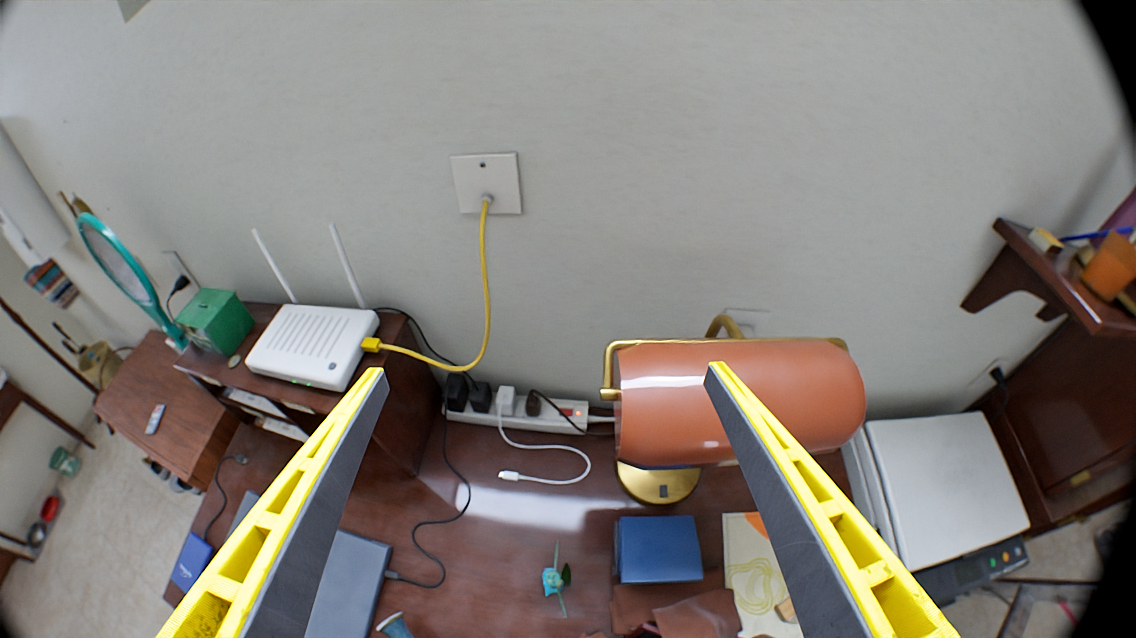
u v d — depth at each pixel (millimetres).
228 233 464
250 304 542
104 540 834
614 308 471
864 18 170
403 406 502
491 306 502
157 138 330
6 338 749
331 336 431
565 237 402
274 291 557
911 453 421
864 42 184
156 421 566
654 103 279
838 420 218
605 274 432
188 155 354
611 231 387
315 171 370
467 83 287
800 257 362
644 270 418
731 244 370
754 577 385
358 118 319
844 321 418
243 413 598
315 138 337
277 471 539
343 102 305
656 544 399
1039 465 285
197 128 323
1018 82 130
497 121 313
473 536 475
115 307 831
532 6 231
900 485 389
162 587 780
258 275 531
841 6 171
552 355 564
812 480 54
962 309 346
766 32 209
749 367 244
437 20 244
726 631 311
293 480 57
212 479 511
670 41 236
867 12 165
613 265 420
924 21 146
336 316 458
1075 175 142
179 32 224
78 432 1184
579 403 597
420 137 332
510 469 552
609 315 482
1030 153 165
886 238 312
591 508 498
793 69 224
